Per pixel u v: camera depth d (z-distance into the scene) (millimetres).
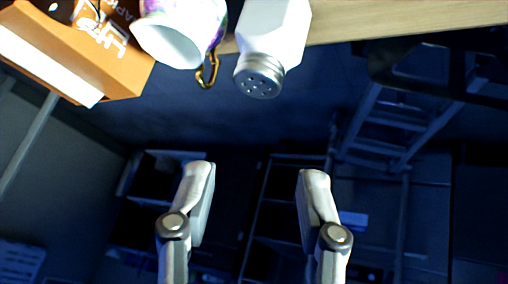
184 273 103
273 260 2638
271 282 2567
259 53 267
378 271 1722
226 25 317
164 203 2738
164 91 2225
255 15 283
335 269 109
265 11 281
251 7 289
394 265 1547
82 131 3132
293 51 284
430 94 862
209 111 2325
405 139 1782
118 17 344
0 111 2570
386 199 1868
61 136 2975
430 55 1382
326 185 147
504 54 909
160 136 3000
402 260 1547
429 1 282
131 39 356
